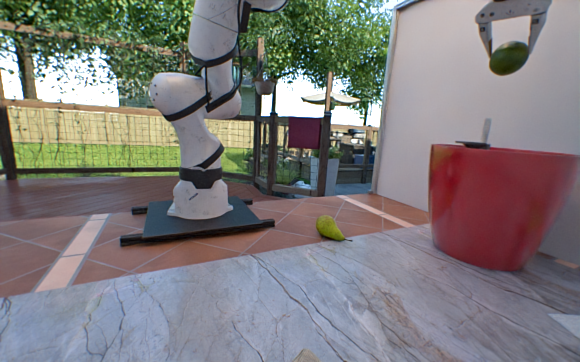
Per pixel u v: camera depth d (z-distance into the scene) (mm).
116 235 647
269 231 732
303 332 377
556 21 665
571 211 654
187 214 716
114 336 349
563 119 660
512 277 566
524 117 732
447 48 923
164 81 603
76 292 430
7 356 311
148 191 3612
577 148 640
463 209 580
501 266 581
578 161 500
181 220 703
